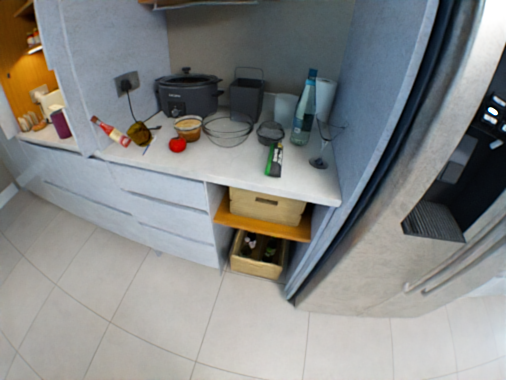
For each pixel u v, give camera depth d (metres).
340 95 0.775
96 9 0.424
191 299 1.090
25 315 0.705
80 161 0.762
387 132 0.364
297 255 1.011
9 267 0.892
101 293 1.003
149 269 1.199
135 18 0.608
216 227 0.909
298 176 0.629
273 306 1.102
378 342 0.904
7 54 0.529
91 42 0.468
